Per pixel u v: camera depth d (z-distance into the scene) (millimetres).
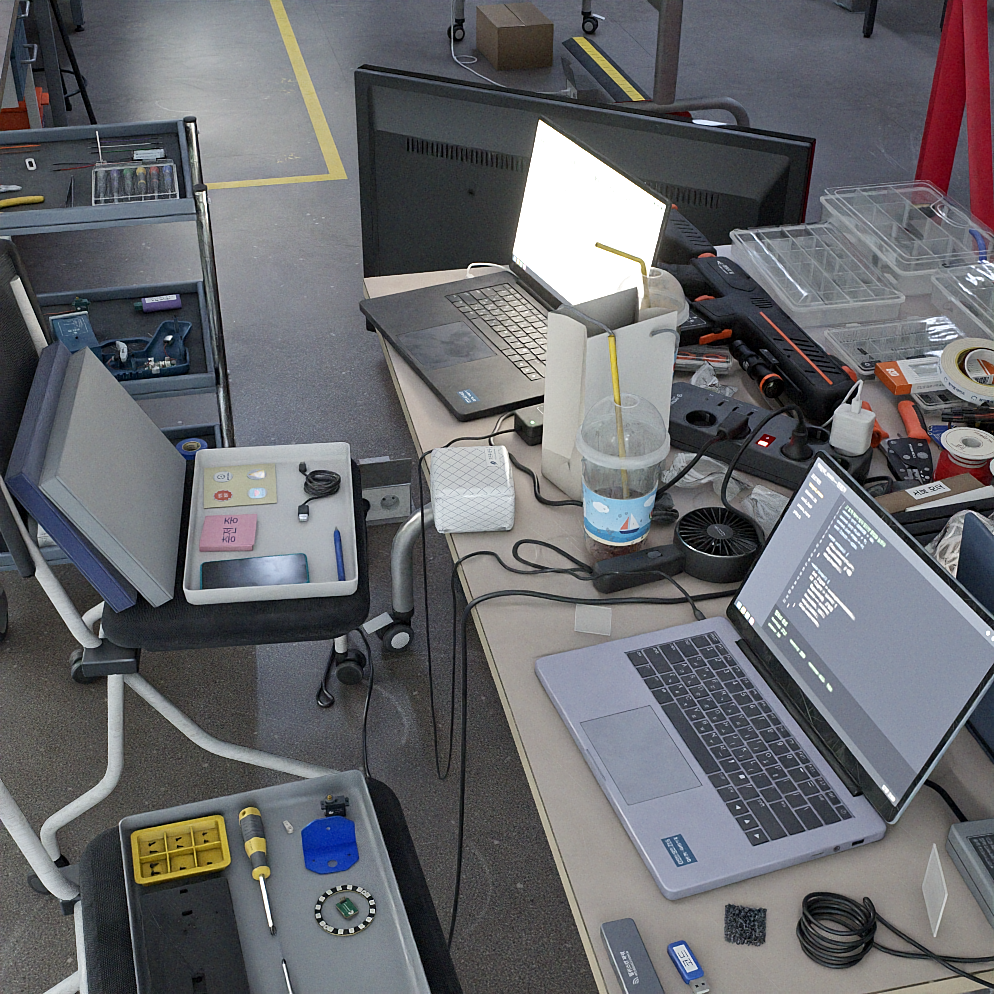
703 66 5406
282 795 1646
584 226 2024
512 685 1457
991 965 1178
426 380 1953
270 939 1496
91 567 1897
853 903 1226
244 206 4273
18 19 3727
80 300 2631
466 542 1660
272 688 2512
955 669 1245
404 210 3200
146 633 1927
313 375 3432
